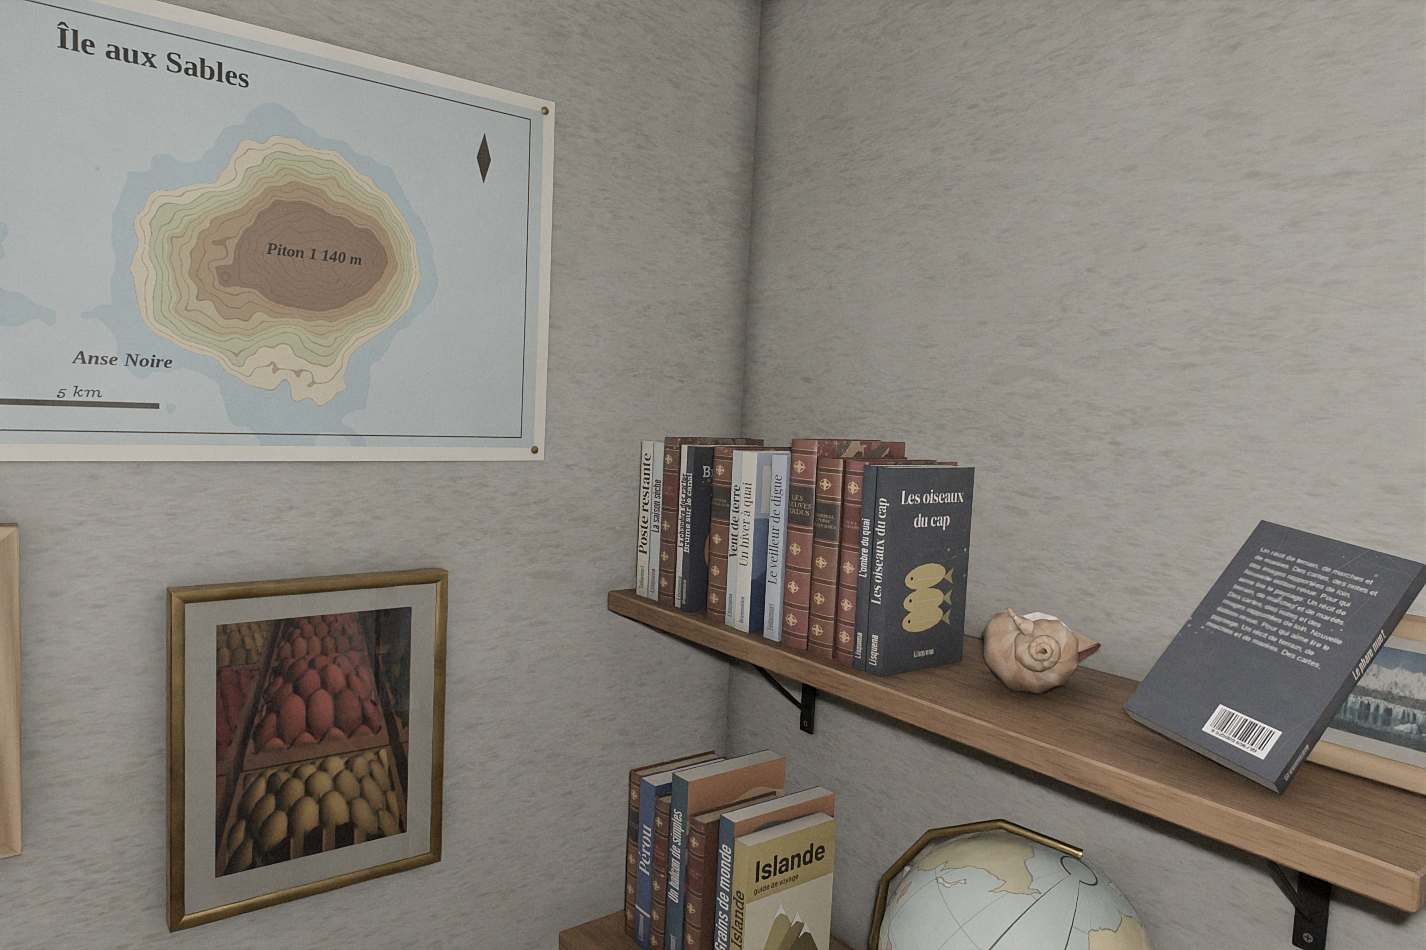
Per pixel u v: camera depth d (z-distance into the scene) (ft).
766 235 4.041
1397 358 2.259
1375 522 2.299
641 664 3.985
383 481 3.264
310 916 3.248
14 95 2.562
